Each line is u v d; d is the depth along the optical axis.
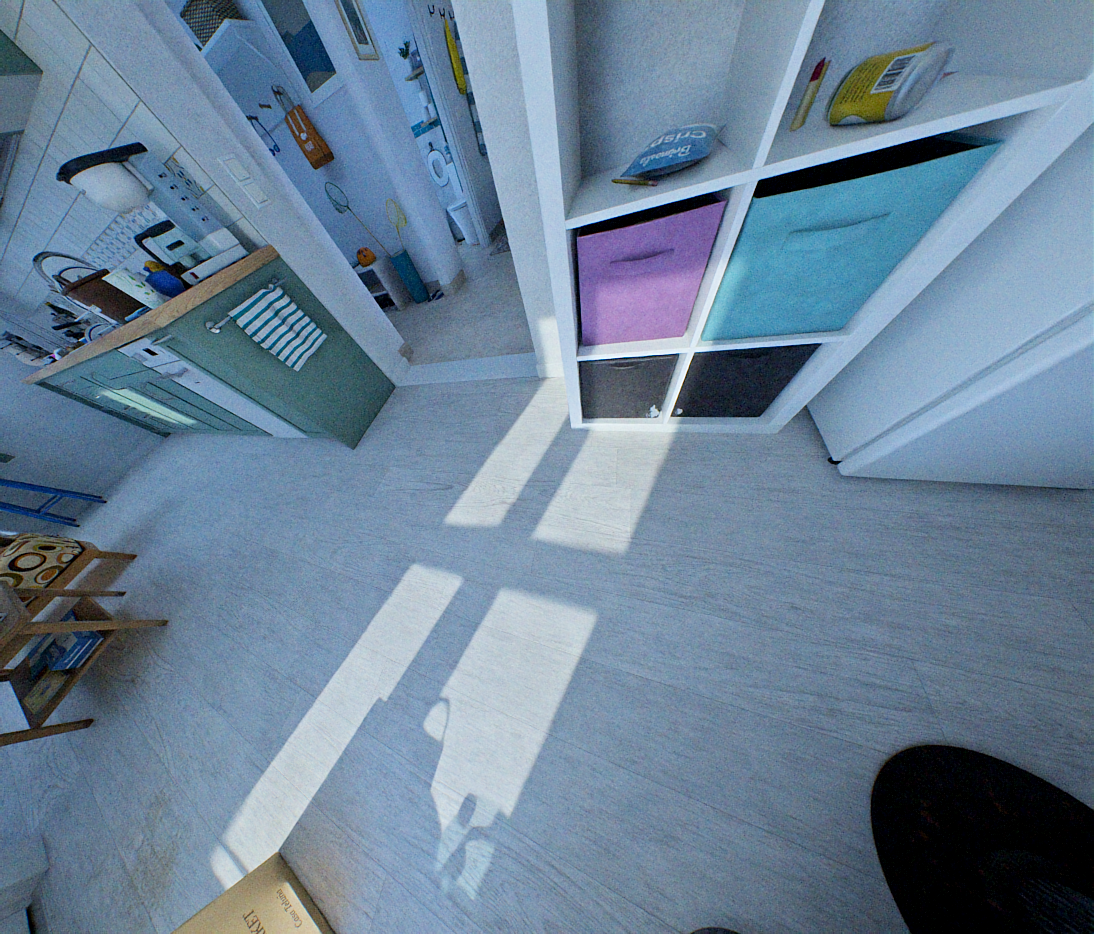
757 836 0.457
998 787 0.405
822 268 0.488
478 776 0.610
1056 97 0.288
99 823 0.776
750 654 0.596
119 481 2.408
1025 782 0.402
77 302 1.020
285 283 1.142
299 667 0.885
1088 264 0.346
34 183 1.050
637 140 0.621
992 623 0.512
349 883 0.565
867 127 0.366
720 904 0.430
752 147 0.396
